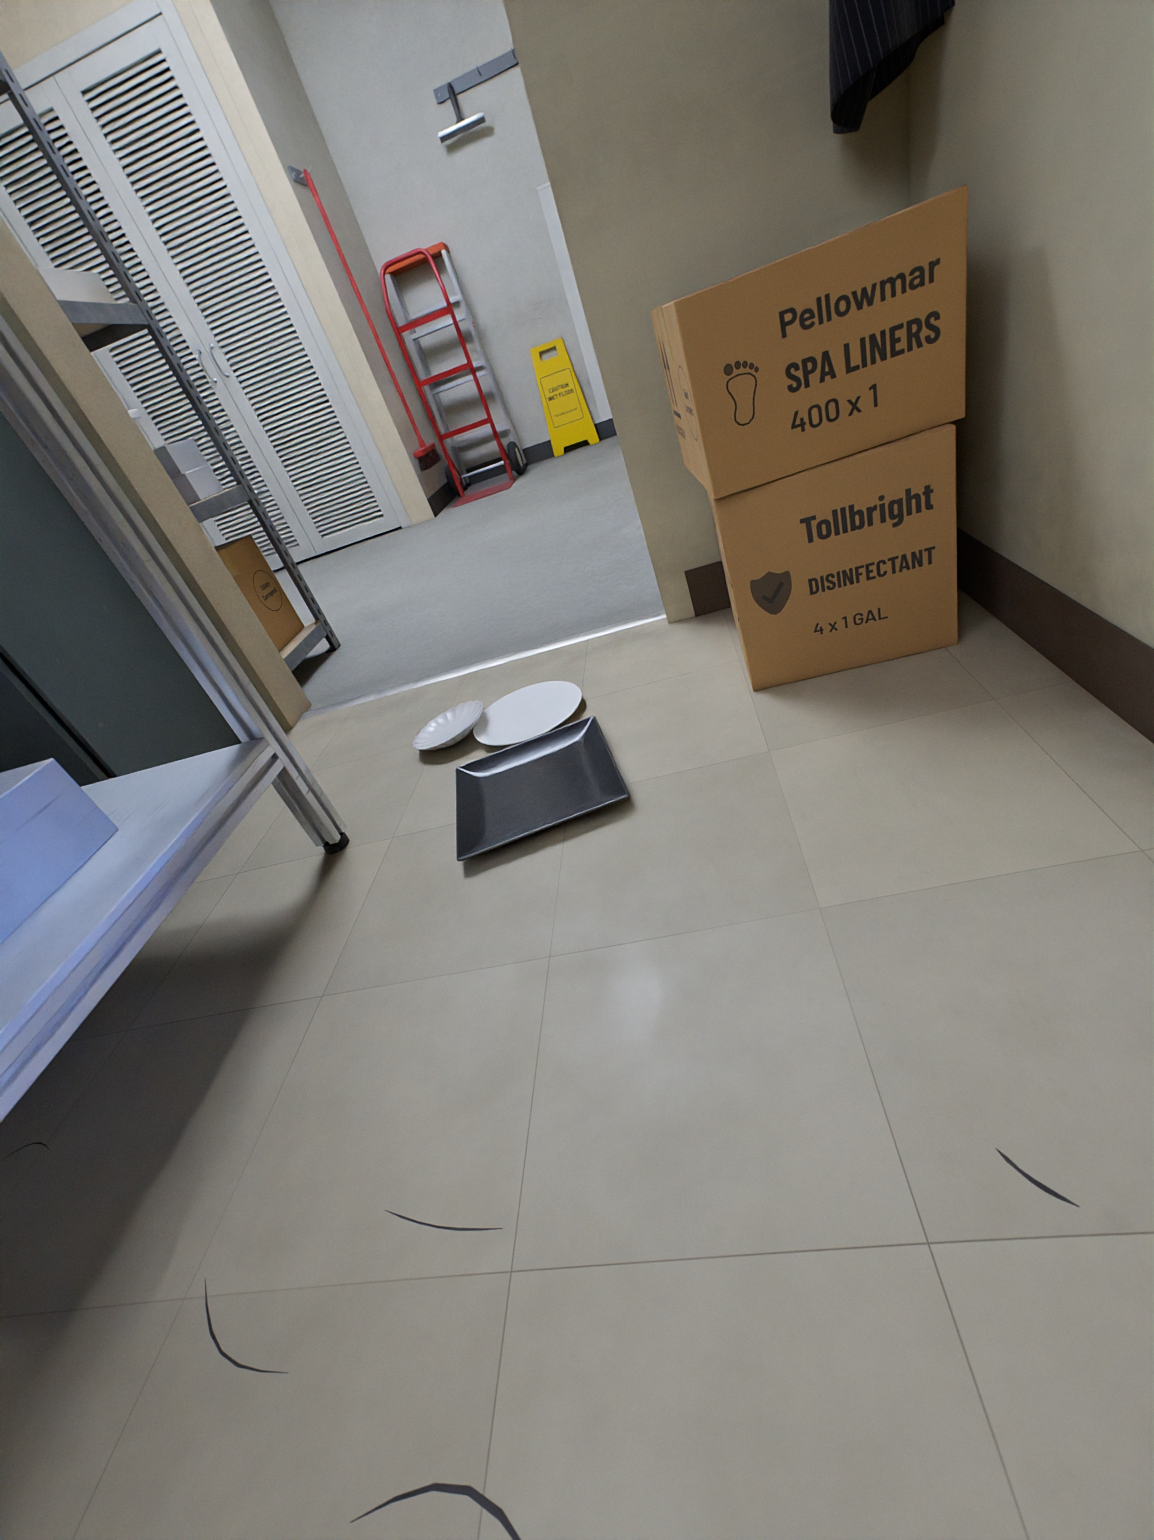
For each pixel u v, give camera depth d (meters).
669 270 1.083
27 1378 0.559
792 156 1.000
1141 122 0.577
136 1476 0.479
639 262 1.079
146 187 2.952
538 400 4.031
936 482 0.886
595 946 0.747
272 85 2.976
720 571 1.358
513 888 0.874
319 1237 0.573
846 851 0.744
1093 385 0.705
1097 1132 0.462
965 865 0.678
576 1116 0.590
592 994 0.694
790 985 0.629
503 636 1.695
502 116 3.329
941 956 0.604
